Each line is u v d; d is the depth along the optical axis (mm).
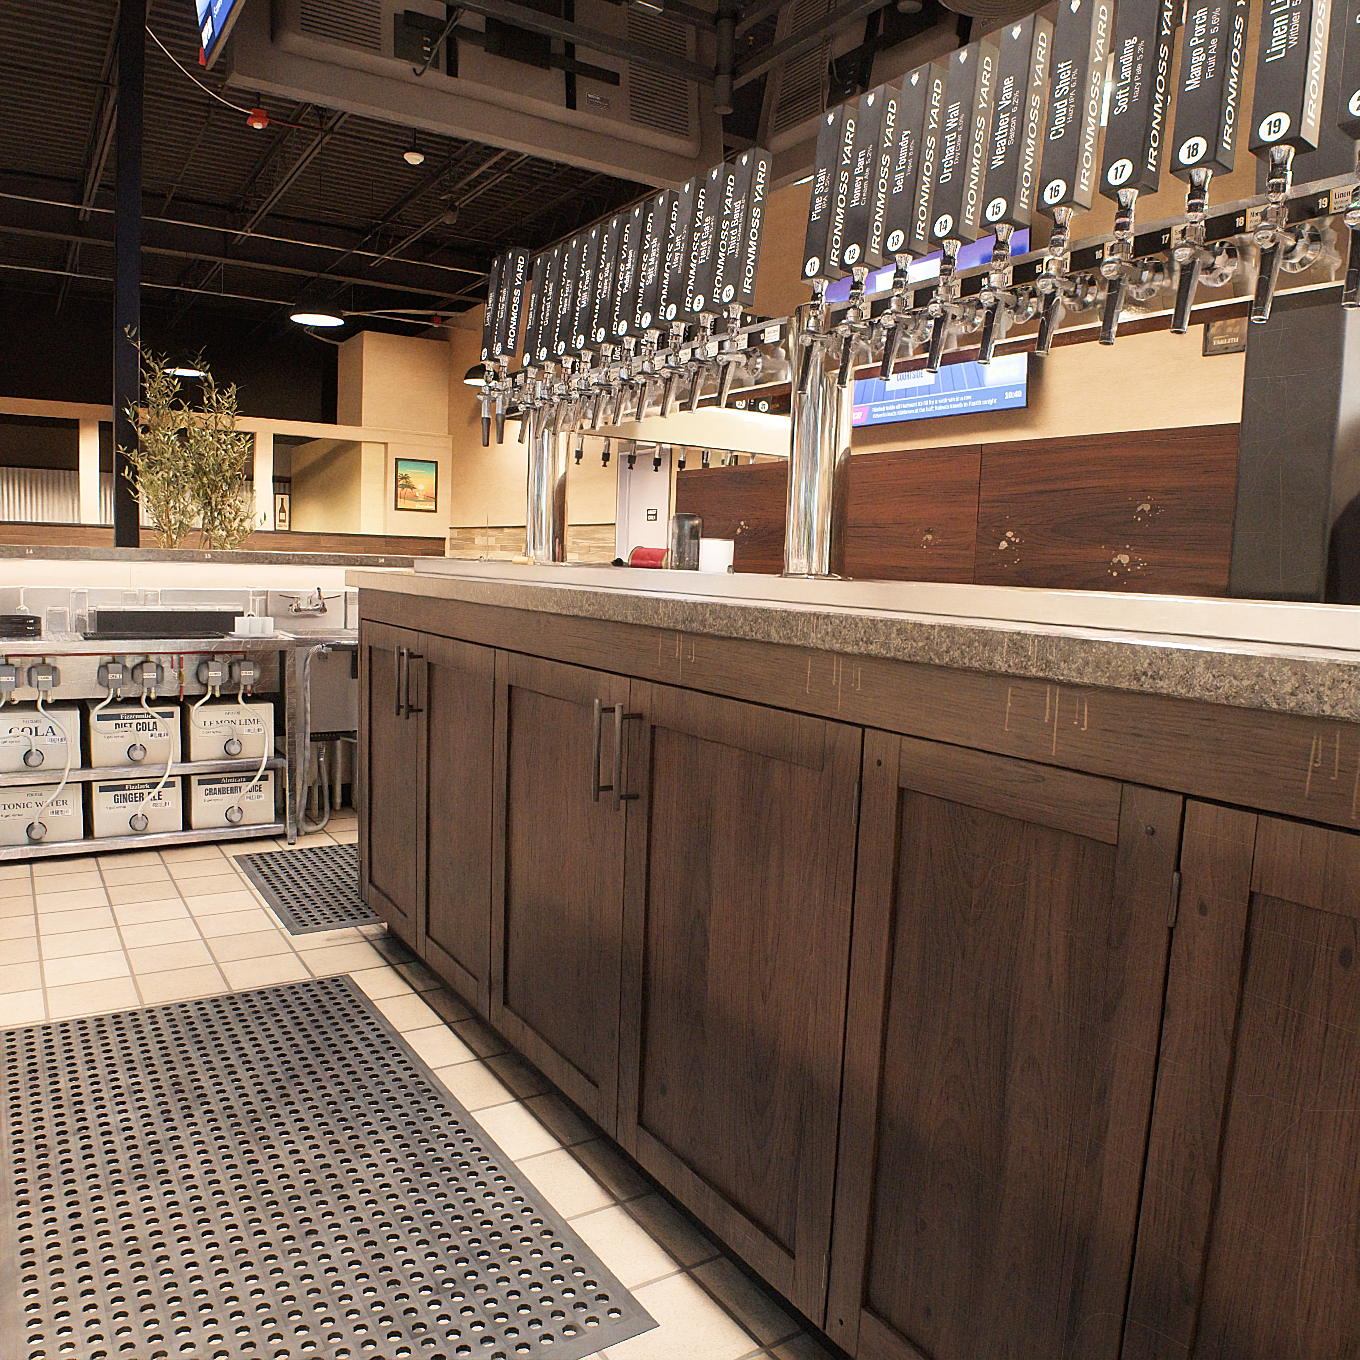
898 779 1213
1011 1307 1098
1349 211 1004
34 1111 1963
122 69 5670
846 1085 1299
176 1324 1426
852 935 1291
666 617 1557
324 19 2921
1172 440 1689
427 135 9480
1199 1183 907
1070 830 1017
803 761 1352
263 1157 1858
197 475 5731
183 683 3712
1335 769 806
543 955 2032
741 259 1881
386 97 3067
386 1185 1802
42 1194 1700
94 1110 1975
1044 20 1367
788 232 8442
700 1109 1589
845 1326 1309
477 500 13923
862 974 1270
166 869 3539
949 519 2097
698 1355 1436
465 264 13140
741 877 1485
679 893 1620
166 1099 2036
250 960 2788
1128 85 1232
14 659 3451
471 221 11962
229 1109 2029
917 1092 1211
